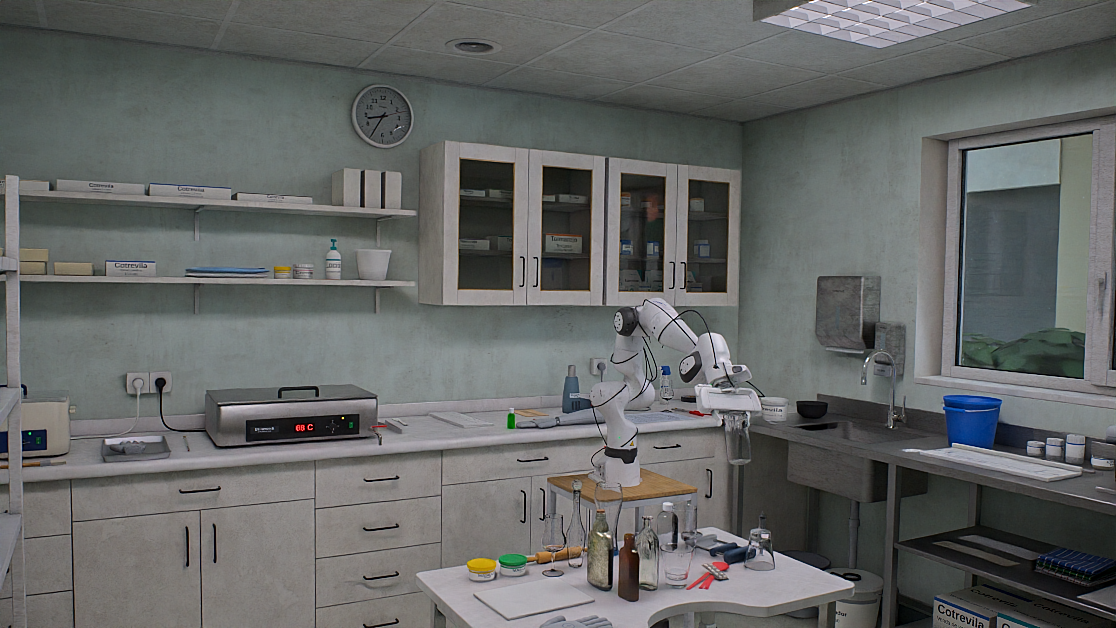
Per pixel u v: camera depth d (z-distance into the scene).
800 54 3.340
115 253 3.274
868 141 3.975
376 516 3.231
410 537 3.301
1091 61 3.054
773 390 4.554
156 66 3.312
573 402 4.026
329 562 3.151
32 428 2.782
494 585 2.136
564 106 4.202
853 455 3.418
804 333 4.351
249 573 3.013
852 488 3.423
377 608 3.249
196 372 3.439
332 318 3.698
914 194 3.751
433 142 3.883
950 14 2.722
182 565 2.902
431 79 3.862
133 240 3.303
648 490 3.075
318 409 3.180
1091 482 2.709
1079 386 3.248
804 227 4.345
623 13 2.881
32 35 3.101
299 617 3.106
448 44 3.277
